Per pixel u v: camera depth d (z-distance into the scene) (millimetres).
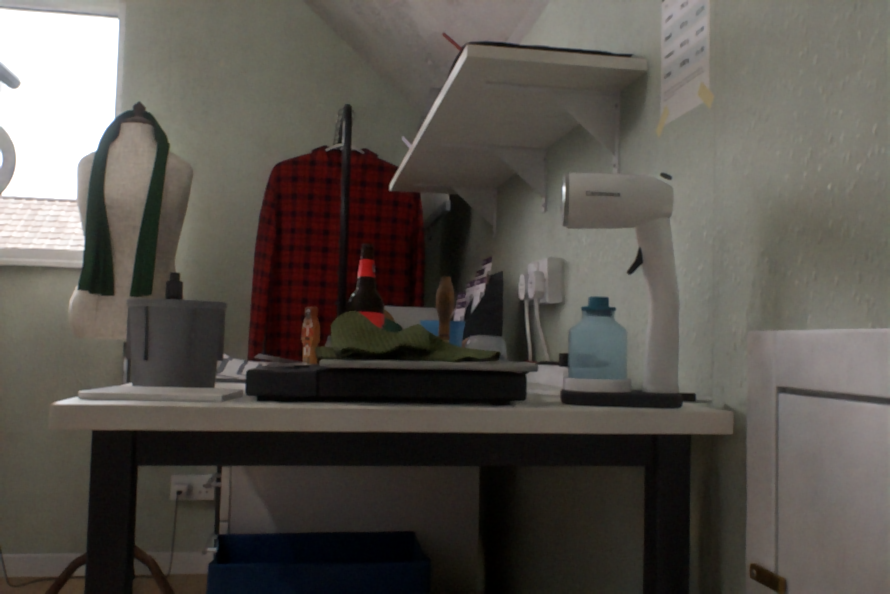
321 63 3170
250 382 905
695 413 929
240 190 3098
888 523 696
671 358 983
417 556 1777
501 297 1819
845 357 758
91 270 2579
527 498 1853
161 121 3065
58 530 2940
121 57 3164
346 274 2391
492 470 2200
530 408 909
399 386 920
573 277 1584
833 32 814
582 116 1372
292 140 3138
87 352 2985
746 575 913
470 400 1010
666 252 990
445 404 936
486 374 930
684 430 926
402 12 2555
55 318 2973
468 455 934
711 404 1032
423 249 2523
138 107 2787
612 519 1346
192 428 842
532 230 1887
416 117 3219
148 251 2620
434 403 947
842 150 794
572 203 973
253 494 1812
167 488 3006
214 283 3067
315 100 3159
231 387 1147
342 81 3179
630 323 1299
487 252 2353
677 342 991
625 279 1325
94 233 2603
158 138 2768
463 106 1483
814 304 830
